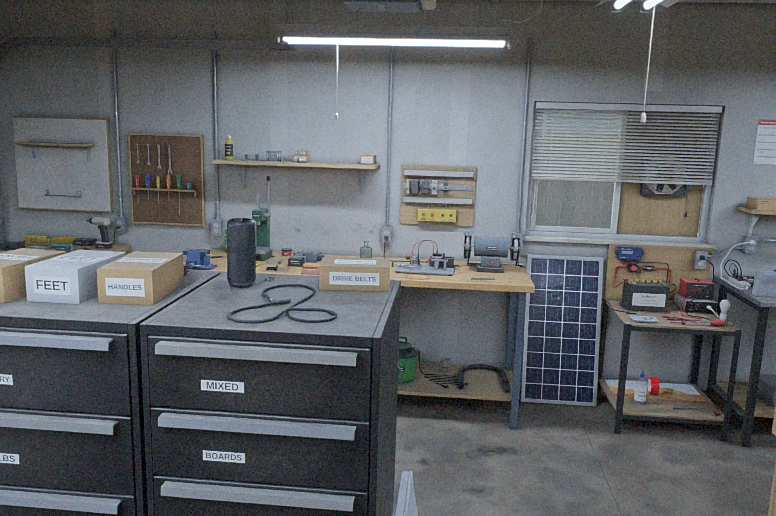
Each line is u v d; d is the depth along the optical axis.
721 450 3.966
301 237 4.745
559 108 4.412
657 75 4.309
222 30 4.531
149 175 4.720
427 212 4.559
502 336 4.733
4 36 4.688
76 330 1.573
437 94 4.468
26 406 1.610
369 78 4.493
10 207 4.922
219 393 1.553
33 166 4.784
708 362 4.622
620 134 4.415
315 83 4.535
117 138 4.723
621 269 4.528
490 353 4.765
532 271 4.579
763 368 4.592
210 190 4.747
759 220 4.414
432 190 4.508
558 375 4.565
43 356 1.580
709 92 4.298
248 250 1.885
